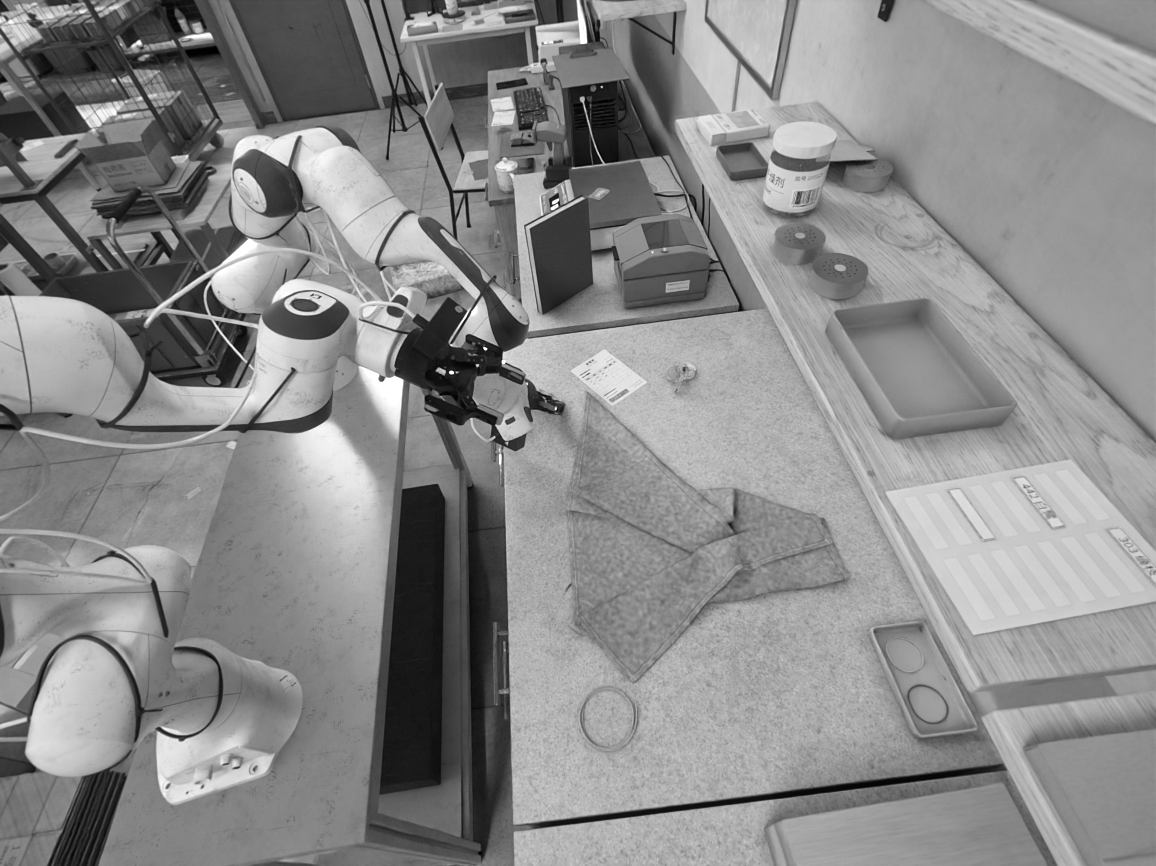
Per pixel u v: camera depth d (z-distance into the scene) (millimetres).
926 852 609
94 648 615
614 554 987
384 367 759
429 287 2951
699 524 986
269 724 856
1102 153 519
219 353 2629
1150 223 486
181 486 2324
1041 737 366
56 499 2337
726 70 1461
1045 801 345
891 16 788
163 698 652
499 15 3755
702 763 778
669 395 1222
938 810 631
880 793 739
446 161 4059
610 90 1917
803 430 1130
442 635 1668
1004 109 620
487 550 2012
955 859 603
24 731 1746
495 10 3841
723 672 851
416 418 2456
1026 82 589
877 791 740
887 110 824
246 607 1043
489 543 2029
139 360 579
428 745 1400
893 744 773
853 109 910
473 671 1746
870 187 796
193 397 658
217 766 845
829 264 666
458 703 1550
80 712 578
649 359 1299
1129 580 424
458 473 2059
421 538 1782
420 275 2946
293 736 894
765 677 841
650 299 1460
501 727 1637
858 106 895
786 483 1054
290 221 1054
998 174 640
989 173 652
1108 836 319
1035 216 599
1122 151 501
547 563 991
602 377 1274
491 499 2150
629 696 841
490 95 2826
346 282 3176
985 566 440
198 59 6234
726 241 1640
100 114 4678
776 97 1173
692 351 1304
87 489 2357
